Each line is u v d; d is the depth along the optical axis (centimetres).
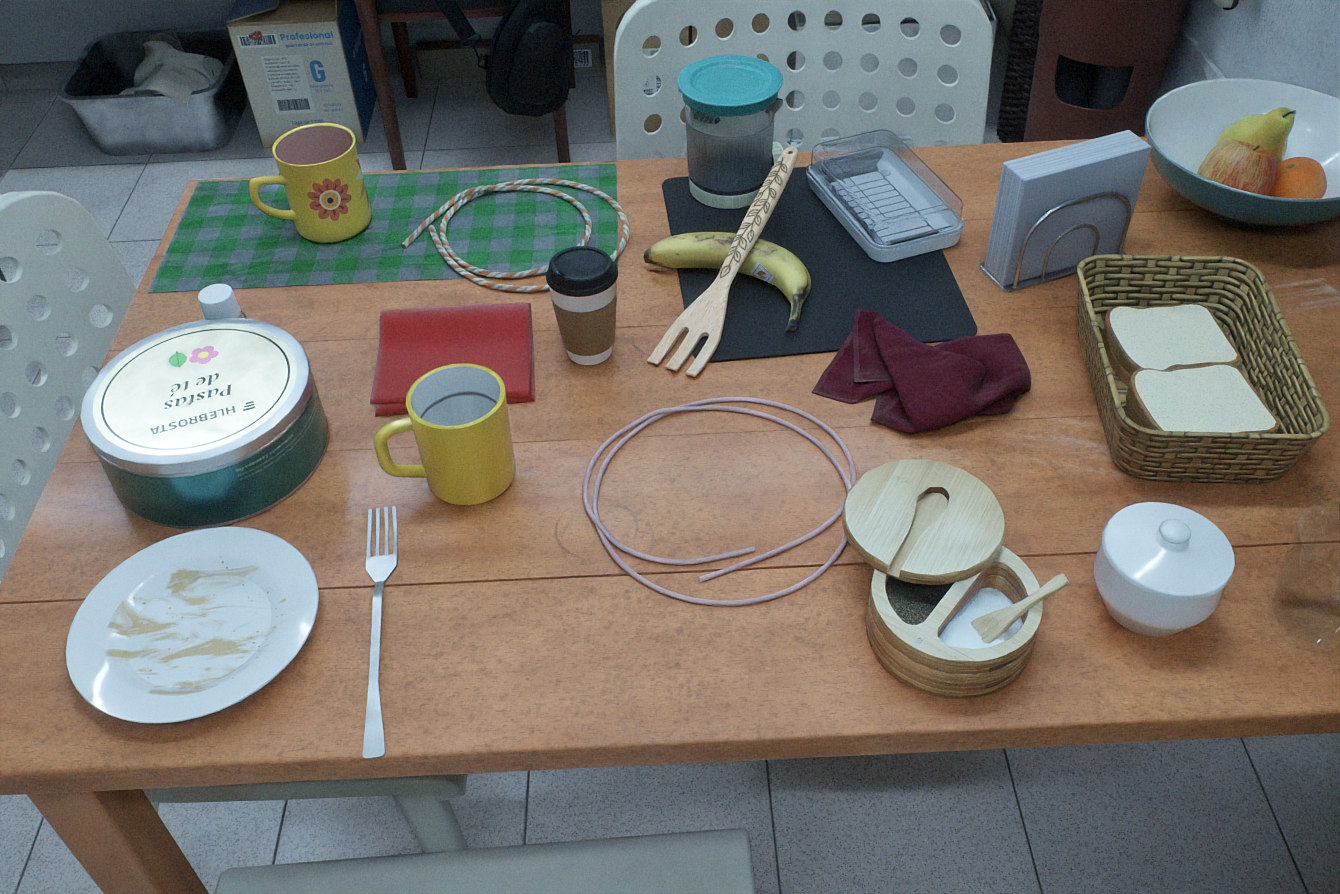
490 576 98.2
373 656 91.3
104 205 277.2
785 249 123.2
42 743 88.2
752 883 108.8
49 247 265.7
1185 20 239.2
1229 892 153.5
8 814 166.6
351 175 129.0
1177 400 104.2
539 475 106.3
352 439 110.3
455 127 297.8
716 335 117.0
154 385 104.3
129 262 260.6
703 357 115.7
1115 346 112.3
